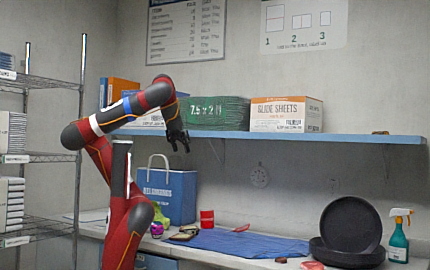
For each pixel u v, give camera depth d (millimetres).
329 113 2142
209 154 2520
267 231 2277
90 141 1645
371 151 2026
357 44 2081
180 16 2674
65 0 2600
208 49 2550
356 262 1610
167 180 2370
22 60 2328
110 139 2958
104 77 2621
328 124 2143
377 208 2001
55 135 2558
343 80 2111
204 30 2571
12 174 2319
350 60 2096
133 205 1660
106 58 2908
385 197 1984
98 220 2411
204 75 2562
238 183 2407
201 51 2577
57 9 2551
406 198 1936
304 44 2227
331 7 2157
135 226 1606
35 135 2438
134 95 1603
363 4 2073
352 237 1675
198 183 2554
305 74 2219
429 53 1909
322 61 2172
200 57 2579
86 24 2748
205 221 2297
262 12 2367
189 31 2631
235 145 2427
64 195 2626
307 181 2190
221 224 2433
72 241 2060
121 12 2959
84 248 2218
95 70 2824
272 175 2296
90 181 2807
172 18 2708
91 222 2357
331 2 2158
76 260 2059
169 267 1891
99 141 1805
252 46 2394
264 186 2299
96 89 2835
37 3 2431
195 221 2523
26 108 2317
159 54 2754
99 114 1608
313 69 2196
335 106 2127
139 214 1626
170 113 1748
